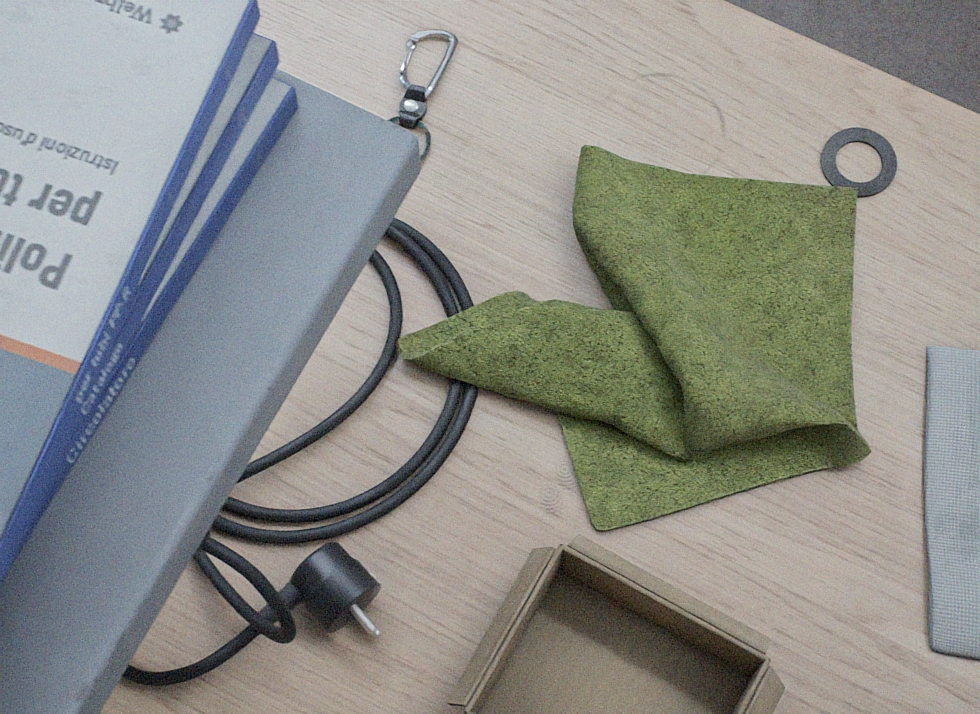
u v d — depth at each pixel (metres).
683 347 0.954
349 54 1.060
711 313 0.981
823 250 1.013
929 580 0.953
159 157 0.478
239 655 0.941
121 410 0.493
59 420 0.454
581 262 1.015
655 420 0.964
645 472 0.969
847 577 0.955
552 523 0.964
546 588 0.930
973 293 1.009
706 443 0.954
